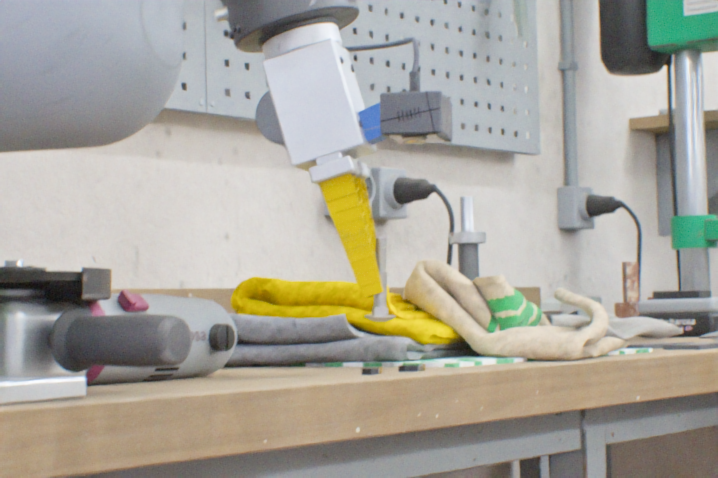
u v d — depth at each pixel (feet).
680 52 8.600
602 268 9.181
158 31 2.532
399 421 3.539
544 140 8.723
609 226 9.275
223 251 6.575
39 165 5.797
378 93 7.245
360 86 7.137
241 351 4.385
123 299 3.471
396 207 7.328
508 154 8.414
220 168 6.586
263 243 6.781
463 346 4.577
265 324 4.362
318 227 7.089
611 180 9.323
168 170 6.337
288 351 4.316
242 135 6.707
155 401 2.929
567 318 6.244
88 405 2.796
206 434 3.034
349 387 3.399
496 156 8.317
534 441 4.400
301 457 3.587
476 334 4.361
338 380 3.432
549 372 4.074
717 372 4.884
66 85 2.467
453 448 4.078
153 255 6.245
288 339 4.332
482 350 4.353
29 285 3.274
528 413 3.981
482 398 3.815
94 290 3.235
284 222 6.900
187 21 6.246
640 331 6.437
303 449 3.594
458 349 4.550
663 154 9.808
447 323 4.423
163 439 2.941
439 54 7.661
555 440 4.492
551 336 4.285
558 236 8.794
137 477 3.173
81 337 3.166
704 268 8.530
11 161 5.692
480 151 8.195
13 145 2.606
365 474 3.774
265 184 6.811
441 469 4.030
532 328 4.423
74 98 2.481
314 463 3.623
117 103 2.511
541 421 4.435
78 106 2.491
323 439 3.319
